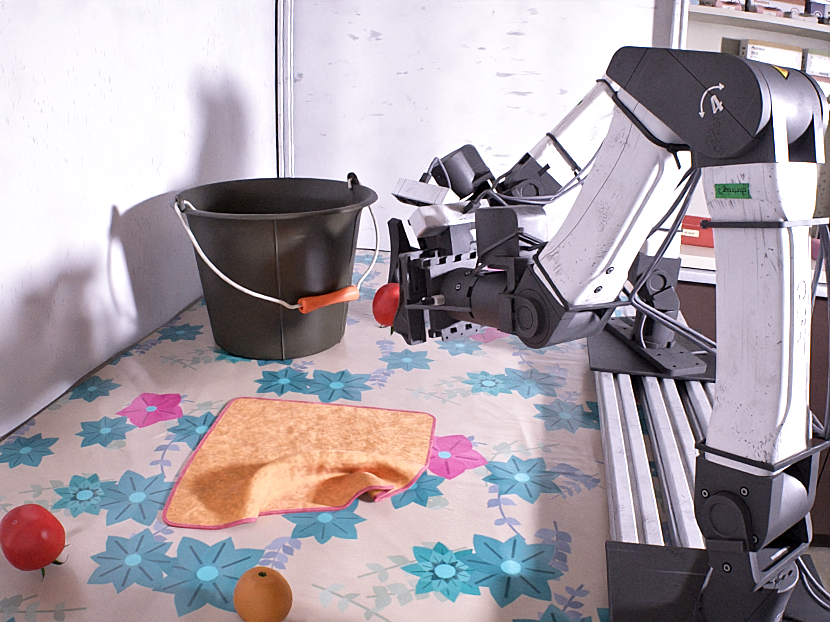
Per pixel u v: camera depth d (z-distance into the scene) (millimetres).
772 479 366
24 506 516
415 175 1495
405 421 820
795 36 1570
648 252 870
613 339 976
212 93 1169
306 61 1455
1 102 669
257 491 637
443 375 952
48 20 717
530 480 709
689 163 441
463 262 700
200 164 1174
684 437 719
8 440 725
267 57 1389
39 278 781
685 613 457
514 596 542
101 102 862
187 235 1164
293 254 902
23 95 701
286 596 489
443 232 686
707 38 1636
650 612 461
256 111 1366
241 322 949
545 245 575
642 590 484
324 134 1506
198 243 930
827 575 1636
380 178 1523
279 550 589
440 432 802
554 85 1365
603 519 643
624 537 557
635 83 400
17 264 738
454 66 1389
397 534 619
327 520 635
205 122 1166
